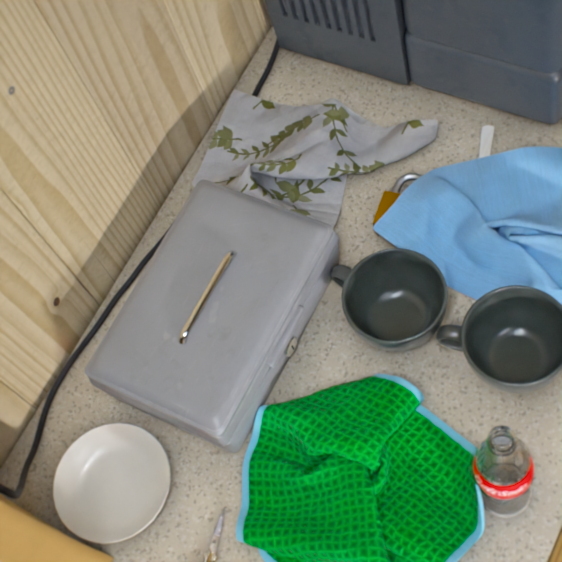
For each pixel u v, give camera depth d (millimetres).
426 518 962
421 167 1157
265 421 1044
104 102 1038
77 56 974
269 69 1250
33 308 1055
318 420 1014
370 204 1149
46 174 995
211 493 1040
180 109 1172
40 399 1127
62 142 1000
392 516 969
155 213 1205
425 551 941
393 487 999
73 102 993
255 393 1017
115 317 1151
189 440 1069
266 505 1019
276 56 1258
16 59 900
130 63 1054
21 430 1115
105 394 1112
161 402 1005
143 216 1183
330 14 1146
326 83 1233
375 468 990
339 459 1000
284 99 1235
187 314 1040
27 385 1095
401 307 1081
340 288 1111
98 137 1050
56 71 954
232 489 1037
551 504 969
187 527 1029
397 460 1013
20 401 1094
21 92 921
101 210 1102
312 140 1162
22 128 940
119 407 1102
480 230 1064
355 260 1122
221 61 1216
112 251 1151
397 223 1107
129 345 1038
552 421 1003
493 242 1062
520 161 1120
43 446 1099
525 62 1055
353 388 1037
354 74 1231
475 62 1096
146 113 1113
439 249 1105
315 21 1176
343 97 1219
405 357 1062
